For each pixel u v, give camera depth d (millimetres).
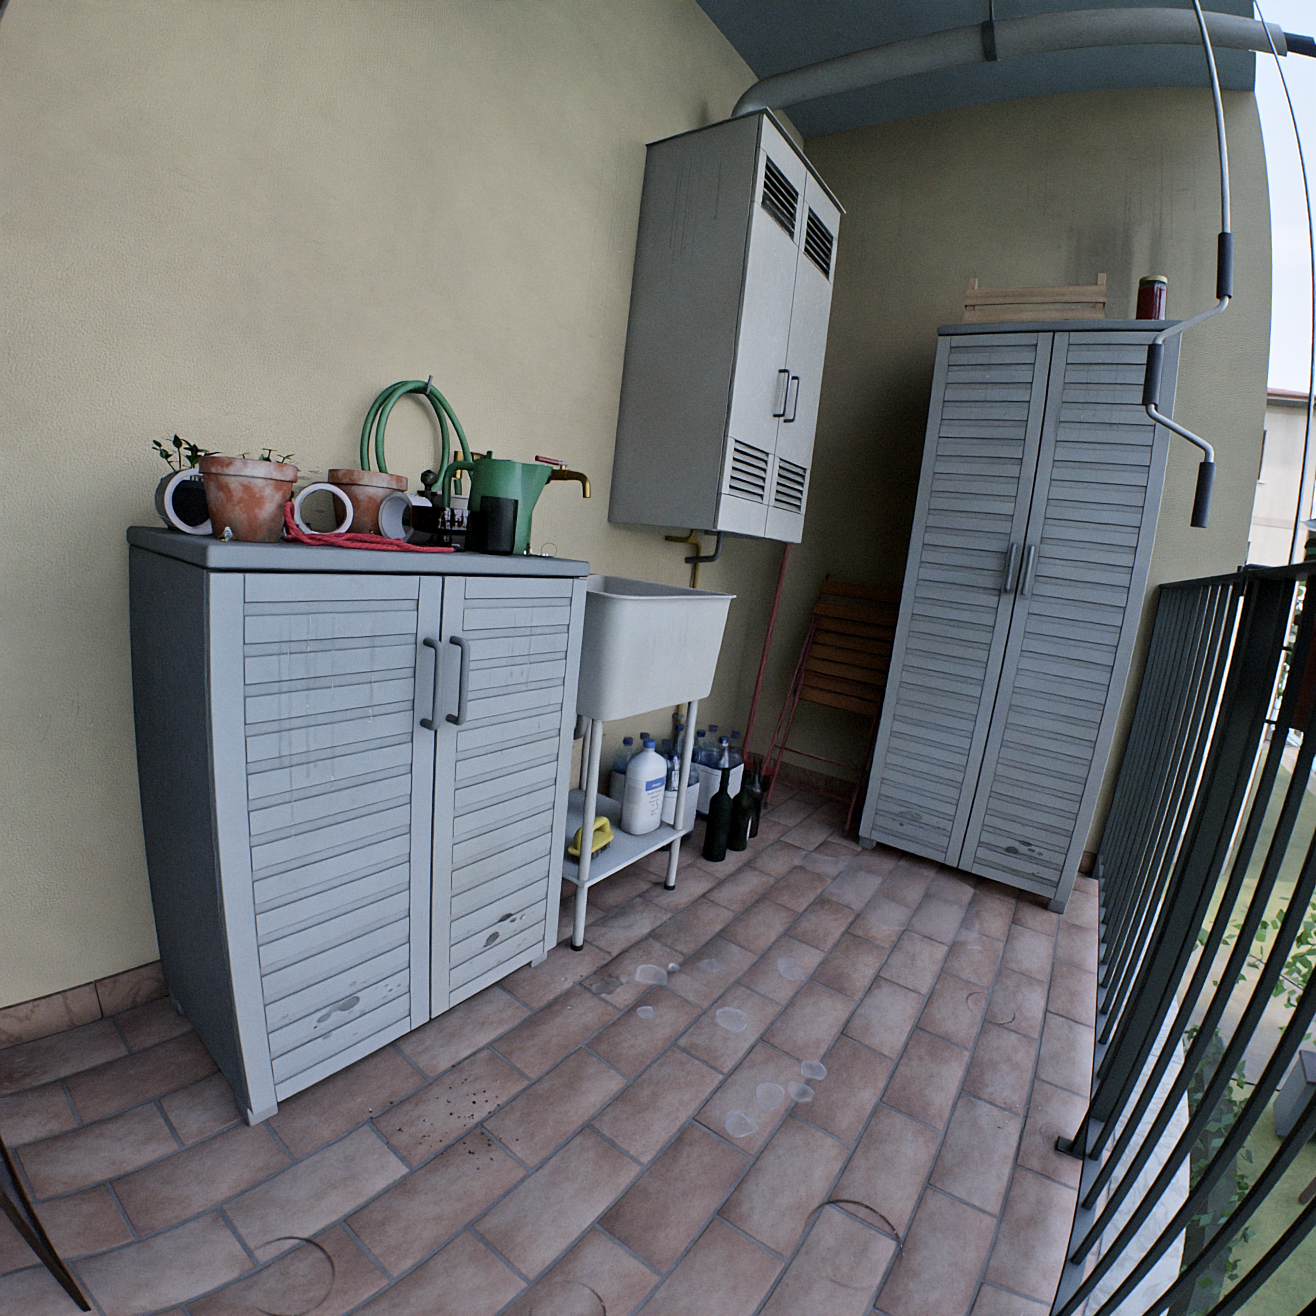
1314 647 665
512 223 1396
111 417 871
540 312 1519
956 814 1877
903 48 1449
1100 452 1584
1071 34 1218
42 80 632
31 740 851
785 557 2527
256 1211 700
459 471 1372
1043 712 1721
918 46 1427
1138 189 1735
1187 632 1293
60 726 884
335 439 1178
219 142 887
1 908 827
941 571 1863
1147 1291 603
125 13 685
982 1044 1191
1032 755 1741
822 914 1658
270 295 1023
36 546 821
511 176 1363
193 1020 942
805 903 1706
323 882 868
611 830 1563
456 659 991
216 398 992
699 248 1617
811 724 2585
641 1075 1066
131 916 1005
